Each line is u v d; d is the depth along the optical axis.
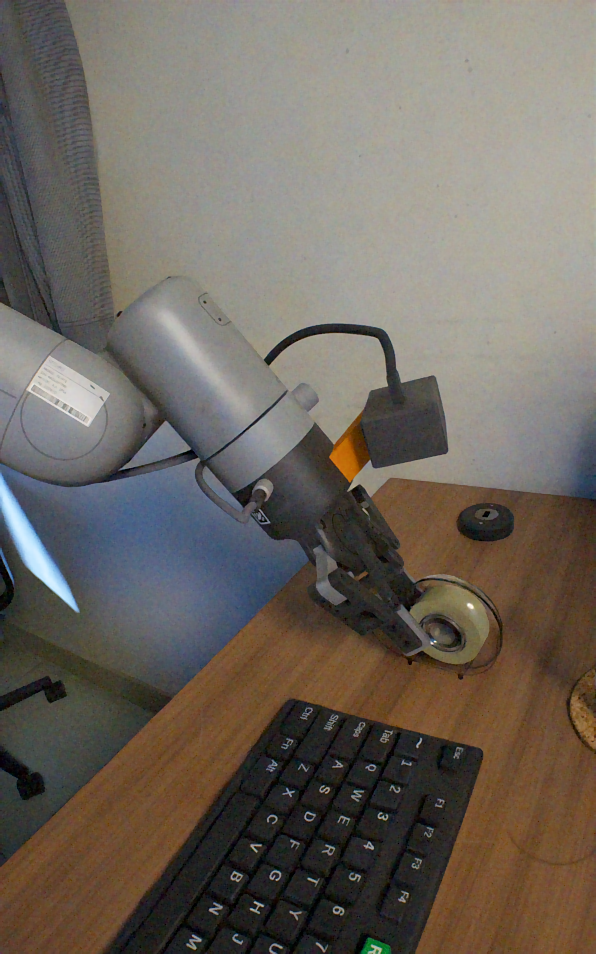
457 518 0.619
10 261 0.761
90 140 0.756
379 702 0.405
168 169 0.734
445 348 0.643
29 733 1.422
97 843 0.330
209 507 0.978
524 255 0.557
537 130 0.501
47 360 0.285
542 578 0.500
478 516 0.584
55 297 0.751
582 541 0.540
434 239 0.597
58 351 0.289
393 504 0.671
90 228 0.765
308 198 0.651
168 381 0.350
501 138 0.520
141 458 1.022
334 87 0.579
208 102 0.662
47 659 1.683
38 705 1.516
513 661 0.418
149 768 0.380
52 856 0.324
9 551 1.515
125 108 0.727
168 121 0.702
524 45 0.473
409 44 0.523
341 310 0.692
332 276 0.679
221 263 0.754
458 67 0.510
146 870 0.310
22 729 1.438
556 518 0.585
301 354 0.750
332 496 0.372
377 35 0.534
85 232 0.755
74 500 1.209
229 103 0.649
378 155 0.589
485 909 0.263
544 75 0.477
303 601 0.530
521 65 0.482
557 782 0.321
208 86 0.652
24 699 1.545
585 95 0.467
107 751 1.339
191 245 0.767
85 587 1.354
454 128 0.538
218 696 0.435
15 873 0.314
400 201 0.598
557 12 0.447
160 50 0.662
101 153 0.780
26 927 0.282
